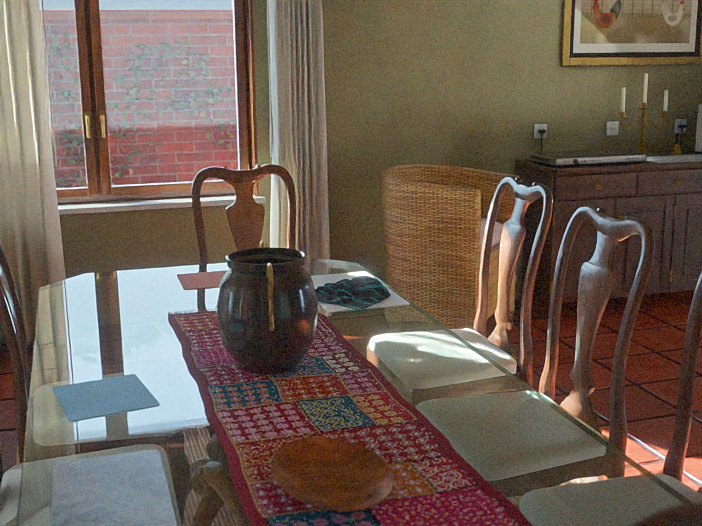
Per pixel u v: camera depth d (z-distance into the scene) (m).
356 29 4.977
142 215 4.853
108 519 1.508
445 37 5.136
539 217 5.171
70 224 4.754
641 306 5.422
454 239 4.465
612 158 5.108
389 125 5.150
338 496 1.559
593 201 5.080
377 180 5.200
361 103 5.075
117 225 4.826
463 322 4.546
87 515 1.522
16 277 4.618
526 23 5.261
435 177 5.018
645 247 2.309
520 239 3.044
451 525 1.477
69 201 4.853
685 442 2.177
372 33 5.008
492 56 5.243
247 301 2.087
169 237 4.921
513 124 5.373
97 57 4.705
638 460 3.398
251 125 4.974
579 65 5.395
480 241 4.545
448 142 5.277
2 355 4.655
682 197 5.248
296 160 4.877
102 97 4.755
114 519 1.508
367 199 5.206
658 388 4.114
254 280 2.095
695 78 5.671
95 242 4.811
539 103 5.394
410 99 5.154
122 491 1.605
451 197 4.412
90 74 4.747
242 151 5.032
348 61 5.002
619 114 5.567
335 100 5.028
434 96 5.192
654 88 5.600
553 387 2.739
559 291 2.665
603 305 2.453
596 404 3.938
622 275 5.252
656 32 5.512
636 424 3.724
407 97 5.146
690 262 5.366
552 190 5.013
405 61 5.097
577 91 5.450
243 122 4.999
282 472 1.623
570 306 5.438
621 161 5.129
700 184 5.269
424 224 4.519
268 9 4.685
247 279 2.101
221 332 2.163
